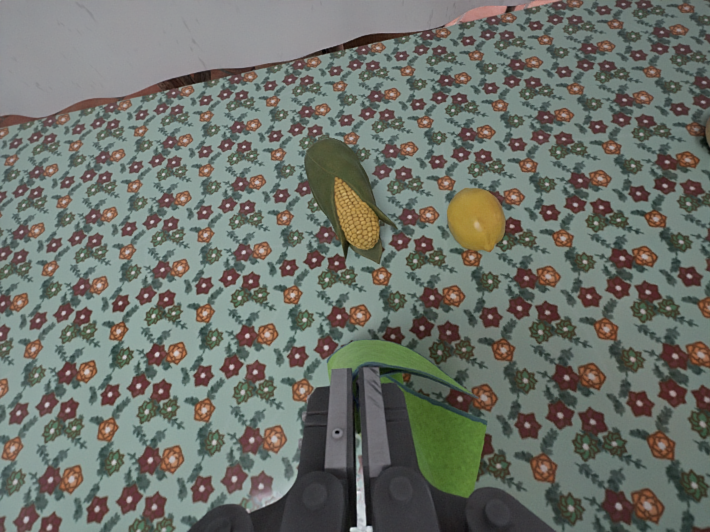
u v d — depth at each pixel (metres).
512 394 0.306
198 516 0.296
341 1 0.465
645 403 0.293
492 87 0.450
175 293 0.382
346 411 0.096
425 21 0.496
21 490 0.319
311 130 0.454
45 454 0.329
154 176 0.453
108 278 0.399
